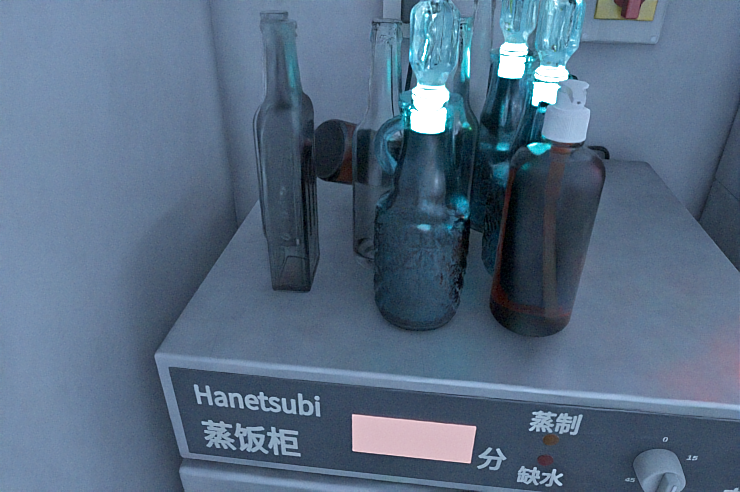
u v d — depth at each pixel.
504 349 0.450
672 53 0.747
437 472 0.470
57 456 0.515
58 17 0.474
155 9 0.638
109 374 0.596
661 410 0.407
